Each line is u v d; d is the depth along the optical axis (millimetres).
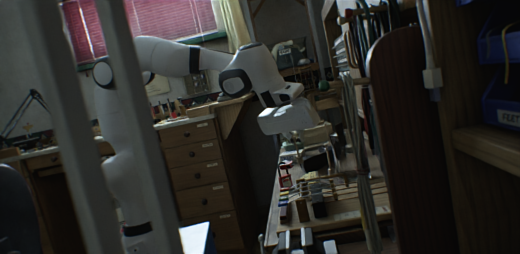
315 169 1198
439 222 459
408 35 425
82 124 119
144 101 149
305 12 2439
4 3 2579
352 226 738
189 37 2478
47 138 2652
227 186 2000
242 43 2352
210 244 1411
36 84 2660
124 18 146
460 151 398
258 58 907
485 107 366
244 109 2467
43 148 2253
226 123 2017
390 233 710
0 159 2070
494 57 340
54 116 114
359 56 597
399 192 456
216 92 2573
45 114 2693
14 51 2632
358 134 434
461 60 382
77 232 2373
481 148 332
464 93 387
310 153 1488
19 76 2660
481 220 409
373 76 435
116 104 1110
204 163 1988
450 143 397
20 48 2625
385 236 715
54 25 115
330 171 1100
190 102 2598
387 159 450
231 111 2004
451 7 374
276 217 877
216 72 2549
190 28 2466
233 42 2423
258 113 2575
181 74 1051
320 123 1653
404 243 466
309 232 613
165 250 150
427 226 461
